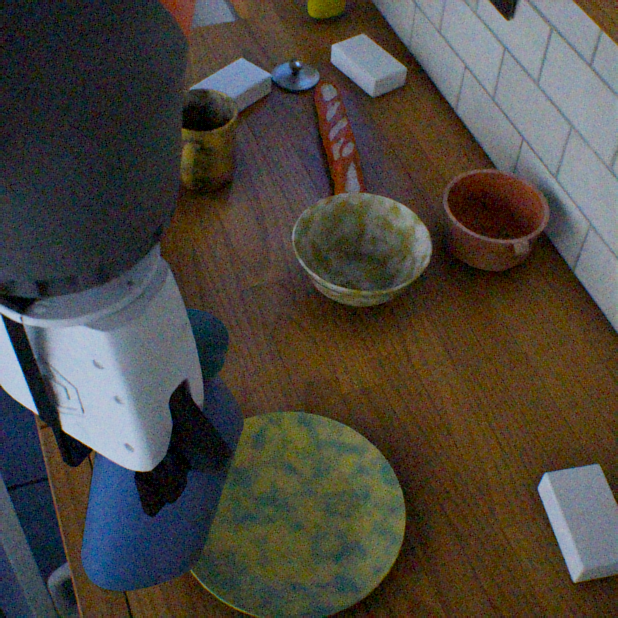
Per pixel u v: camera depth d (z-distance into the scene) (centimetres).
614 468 90.9
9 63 23.5
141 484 46.8
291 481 87.9
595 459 91.5
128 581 57.3
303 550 83.3
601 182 98.3
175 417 41.8
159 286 38.0
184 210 112.1
